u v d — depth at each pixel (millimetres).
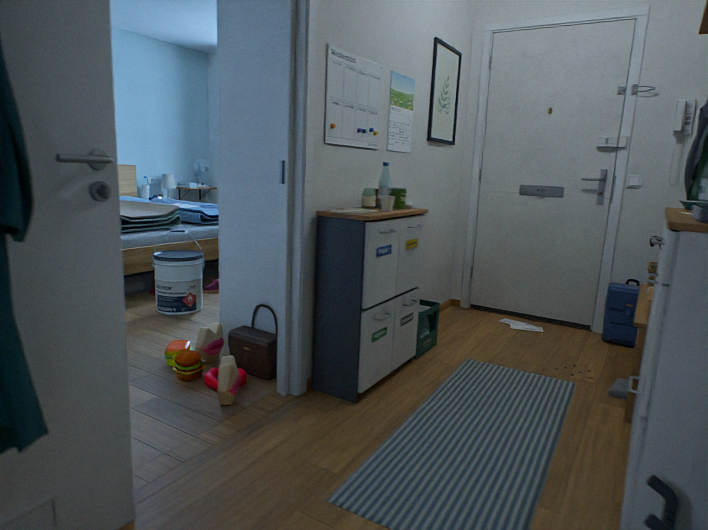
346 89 2307
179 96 6244
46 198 1134
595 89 3267
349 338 2231
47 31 1088
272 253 2489
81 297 1236
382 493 1640
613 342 3245
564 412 2260
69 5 1119
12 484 1155
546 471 1802
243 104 2449
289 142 2090
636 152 3197
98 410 1319
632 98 3157
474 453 1897
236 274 2641
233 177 2553
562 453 1932
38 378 1173
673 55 3025
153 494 1592
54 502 1245
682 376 1266
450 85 3370
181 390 2319
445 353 2940
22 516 1181
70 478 1277
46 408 1199
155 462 1760
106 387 1330
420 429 2056
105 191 1219
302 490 1643
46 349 1180
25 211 1058
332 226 2193
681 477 1300
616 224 3305
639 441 1342
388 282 2340
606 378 2676
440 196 3512
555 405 2325
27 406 1045
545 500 1647
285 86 2069
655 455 1325
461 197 3841
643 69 3114
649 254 3240
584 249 3439
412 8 2771
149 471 1708
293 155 2125
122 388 1373
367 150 2562
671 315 1260
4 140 976
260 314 2591
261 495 1610
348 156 2415
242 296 2641
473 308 3943
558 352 3040
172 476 1686
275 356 2463
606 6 3169
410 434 2014
